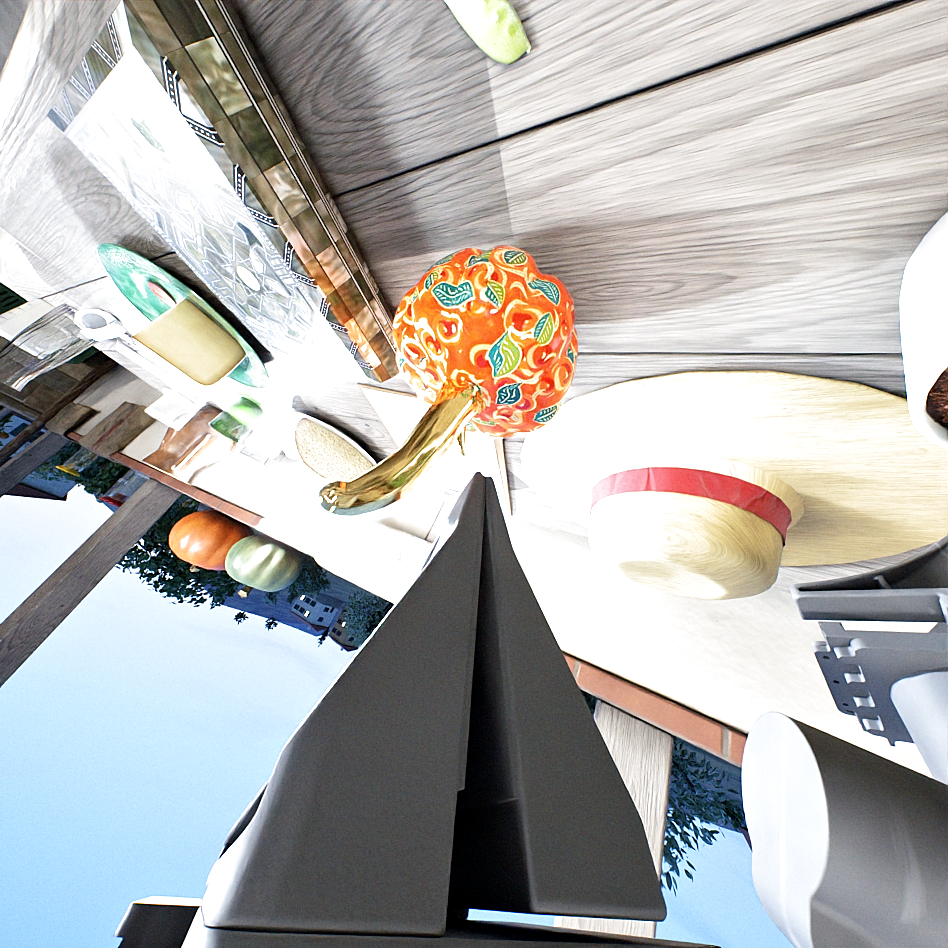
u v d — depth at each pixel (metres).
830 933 0.092
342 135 0.203
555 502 0.511
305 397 0.579
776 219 0.158
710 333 0.214
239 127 0.177
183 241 0.250
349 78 0.178
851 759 0.108
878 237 0.149
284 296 0.256
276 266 0.231
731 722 0.431
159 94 0.162
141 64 0.153
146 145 0.190
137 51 0.149
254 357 0.478
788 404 0.226
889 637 0.151
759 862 0.119
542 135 0.166
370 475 0.158
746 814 0.133
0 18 0.944
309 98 0.194
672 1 0.121
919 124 0.122
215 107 0.168
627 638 0.519
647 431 0.297
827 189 0.143
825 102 0.126
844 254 0.158
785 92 0.127
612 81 0.143
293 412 0.603
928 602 0.150
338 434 0.615
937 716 0.134
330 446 0.633
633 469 0.329
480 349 0.176
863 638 0.156
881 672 0.155
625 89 0.143
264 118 0.184
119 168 0.213
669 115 0.144
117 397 2.100
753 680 0.448
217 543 1.049
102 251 0.397
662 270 0.195
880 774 0.104
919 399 0.123
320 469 0.624
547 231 0.202
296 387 0.558
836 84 0.122
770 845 0.116
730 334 0.209
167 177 0.204
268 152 0.190
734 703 0.441
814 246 0.160
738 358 0.220
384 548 0.732
